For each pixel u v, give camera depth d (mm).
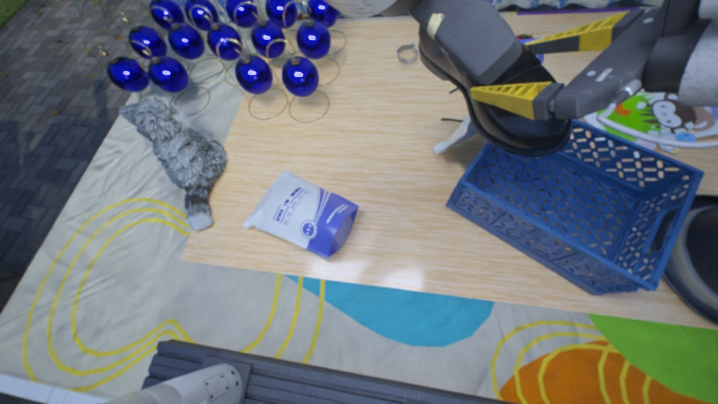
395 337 511
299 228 545
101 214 712
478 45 139
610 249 514
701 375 435
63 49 2610
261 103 798
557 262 492
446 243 567
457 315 513
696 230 476
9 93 2431
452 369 480
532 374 463
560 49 317
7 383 569
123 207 712
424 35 341
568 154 570
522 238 496
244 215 654
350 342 517
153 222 681
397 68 786
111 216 705
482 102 356
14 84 2479
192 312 578
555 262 488
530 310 501
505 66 149
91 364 561
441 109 708
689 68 187
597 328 477
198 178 642
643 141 587
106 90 2282
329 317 540
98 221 704
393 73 780
